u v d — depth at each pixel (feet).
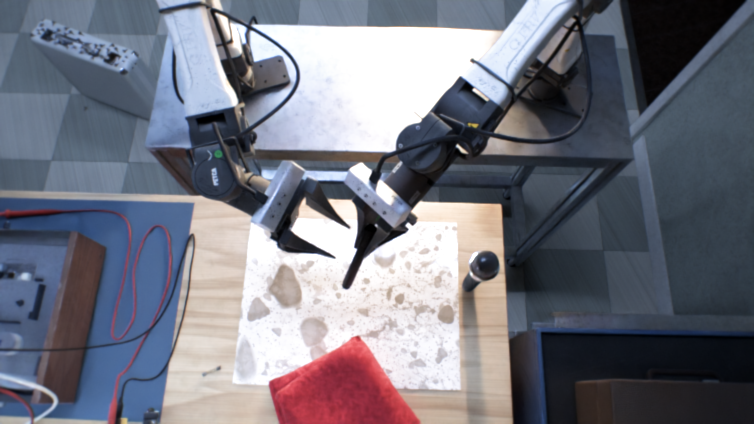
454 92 2.207
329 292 2.985
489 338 2.912
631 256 6.153
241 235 3.101
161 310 2.933
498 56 2.135
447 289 3.000
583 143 3.338
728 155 4.815
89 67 5.756
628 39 7.241
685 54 7.181
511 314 5.898
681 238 5.556
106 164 6.477
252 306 2.951
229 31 2.830
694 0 7.521
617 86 3.493
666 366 2.806
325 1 7.407
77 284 2.739
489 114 2.162
